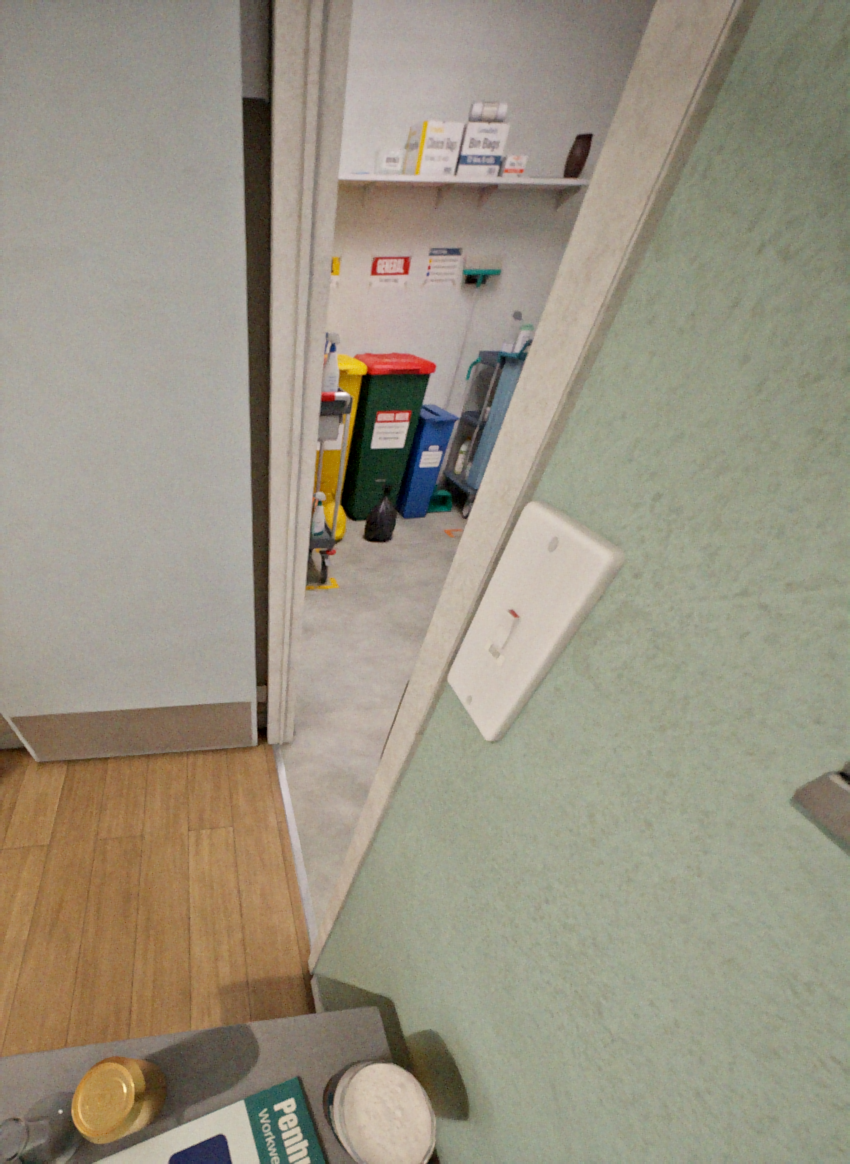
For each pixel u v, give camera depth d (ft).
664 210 0.476
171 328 2.557
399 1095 1.034
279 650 4.630
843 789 0.346
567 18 6.876
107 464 3.072
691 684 0.499
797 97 0.368
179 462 3.108
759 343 0.409
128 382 2.731
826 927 0.404
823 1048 0.415
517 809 0.833
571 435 0.626
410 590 8.759
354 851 1.973
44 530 3.381
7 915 4.339
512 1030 0.924
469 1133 1.174
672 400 0.489
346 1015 1.589
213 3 1.801
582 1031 0.724
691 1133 0.554
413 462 10.341
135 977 3.963
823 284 0.364
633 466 0.540
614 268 0.514
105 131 2.014
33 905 4.408
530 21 6.859
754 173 0.400
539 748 0.756
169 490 3.246
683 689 0.509
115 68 1.893
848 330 0.353
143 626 4.168
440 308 9.382
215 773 5.567
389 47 6.892
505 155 7.866
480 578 0.833
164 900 4.447
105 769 5.606
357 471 10.257
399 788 1.420
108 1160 1.314
